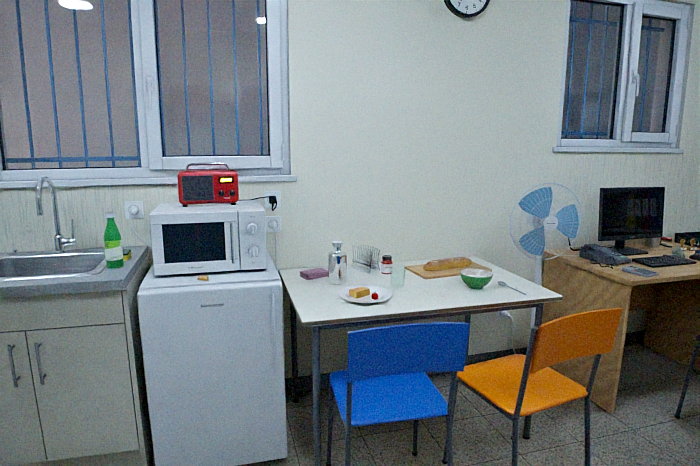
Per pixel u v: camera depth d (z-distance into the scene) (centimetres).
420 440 220.2
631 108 284.8
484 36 250.8
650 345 315.0
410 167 254.5
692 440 215.3
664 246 295.3
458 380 191.6
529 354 154.0
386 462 204.8
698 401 248.9
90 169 216.4
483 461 204.8
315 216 246.2
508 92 260.8
